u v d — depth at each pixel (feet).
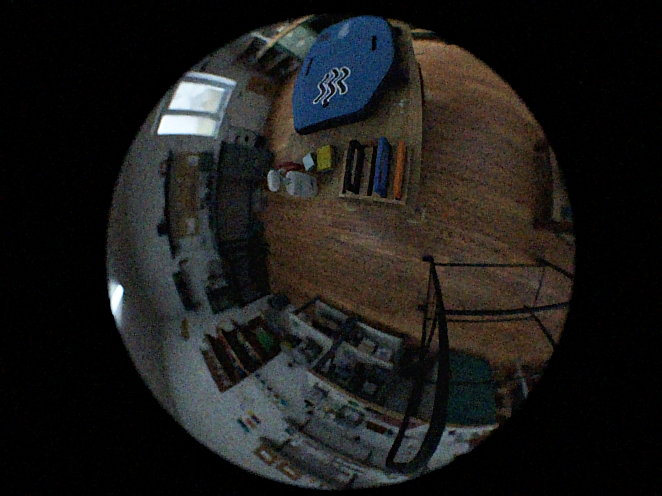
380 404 1.974
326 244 5.240
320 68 0.909
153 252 2.797
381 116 1.126
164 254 3.399
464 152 2.247
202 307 5.424
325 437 1.839
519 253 1.859
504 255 2.187
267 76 3.843
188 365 2.288
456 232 2.936
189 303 4.491
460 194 2.656
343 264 5.031
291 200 5.765
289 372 3.989
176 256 4.053
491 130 1.479
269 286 8.546
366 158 1.273
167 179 2.534
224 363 3.291
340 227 4.774
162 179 2.445
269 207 6.768
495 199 2.097
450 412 1.287
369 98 0.837
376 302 4.647
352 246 4.689
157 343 1.803
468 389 1.685
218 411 1.473
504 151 1.479
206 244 5.578
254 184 7.177
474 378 1.927
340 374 3.835
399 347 3.739
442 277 3.349
